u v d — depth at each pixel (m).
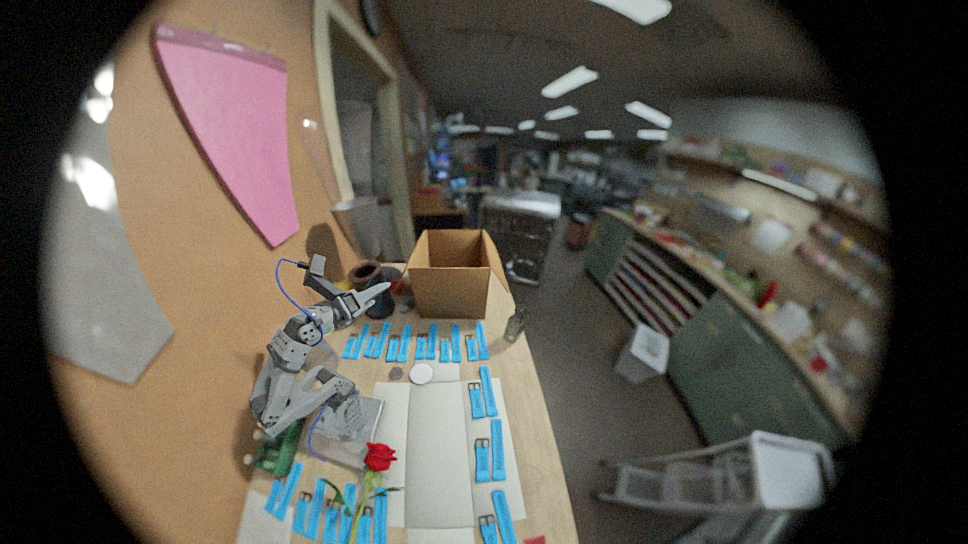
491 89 2.355
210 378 0.156
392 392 0.358
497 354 0.448
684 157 1.010
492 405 0.338
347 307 0.260
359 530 0.125
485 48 1.150
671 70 0.650
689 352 0.813
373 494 0.171
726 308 0.586
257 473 0.146
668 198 1.369
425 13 0.623
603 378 1.110
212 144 0.136
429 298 0.487
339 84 1.547
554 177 4.588
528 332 1.519
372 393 0.353
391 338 0.483
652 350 0.951
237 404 0.193
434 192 1.793
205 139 0.119
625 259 1.620
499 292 0.644
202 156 0.132
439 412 0.328
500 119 4.769
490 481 0.217
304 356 0.189
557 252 2.692
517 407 0.336
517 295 1.908
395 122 1.177
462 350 0.459
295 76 0.261
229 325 0.222
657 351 0.949
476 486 0.211
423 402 0.345
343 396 0.263
